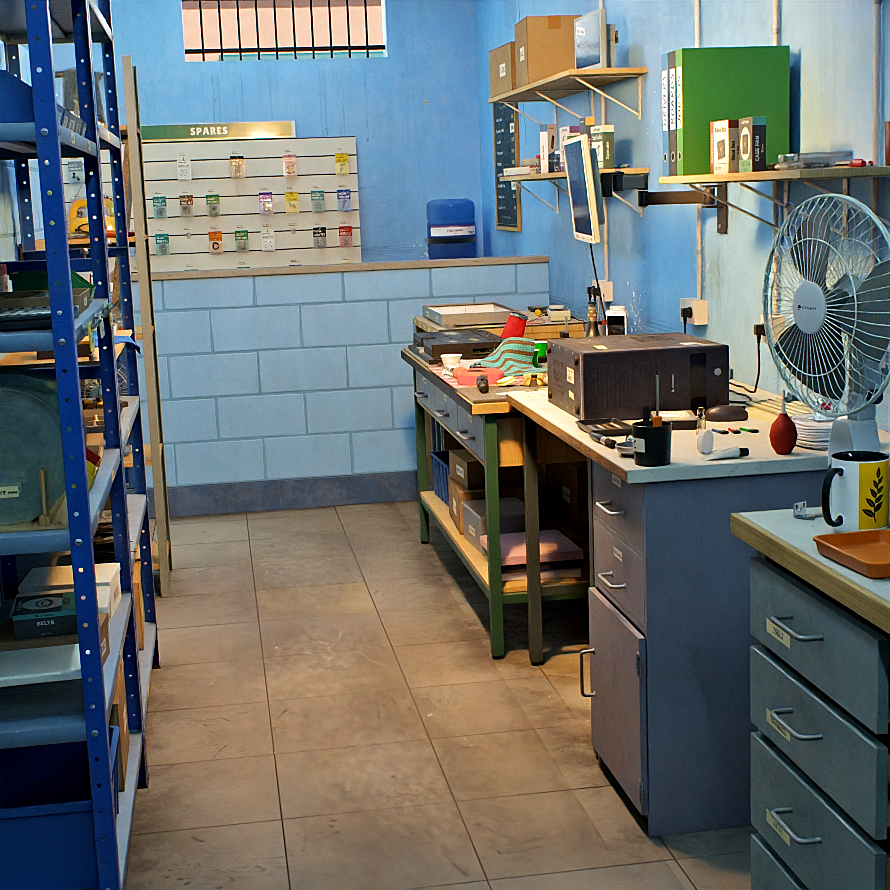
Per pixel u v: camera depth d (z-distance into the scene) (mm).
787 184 3835
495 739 3751
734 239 4264
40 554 3650
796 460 3057
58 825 2669
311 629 4770
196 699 4138
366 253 8128
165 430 6488
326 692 4156
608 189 4287
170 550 5571
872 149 3297
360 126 8009
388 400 6631
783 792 2273
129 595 3423
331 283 6503
